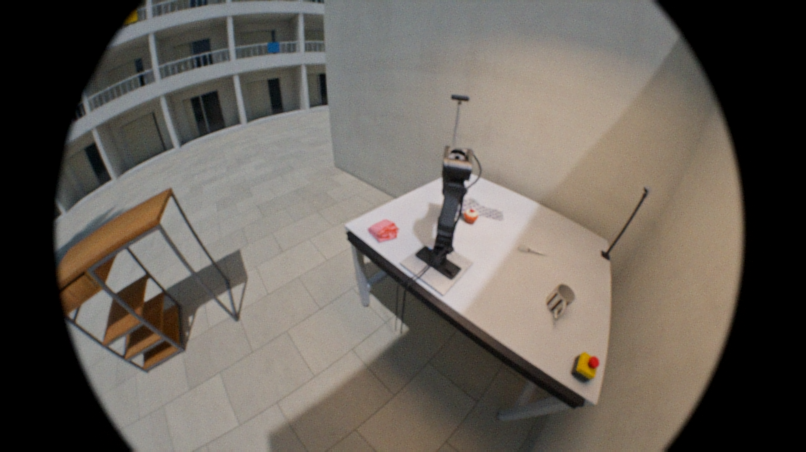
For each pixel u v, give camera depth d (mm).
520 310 644
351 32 1796
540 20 730
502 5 815
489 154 1502
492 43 1030
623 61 529
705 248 286
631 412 301
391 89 1869
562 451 454
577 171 1058
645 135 626
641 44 393
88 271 334
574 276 756
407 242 913
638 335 523
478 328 603
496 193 1328
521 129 1225
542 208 1215
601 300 641
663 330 381
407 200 1194
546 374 458
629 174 792
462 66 1278
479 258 847
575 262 826
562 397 406
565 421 608
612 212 960
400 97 1846
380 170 2612
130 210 674
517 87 1093
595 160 936
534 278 758
